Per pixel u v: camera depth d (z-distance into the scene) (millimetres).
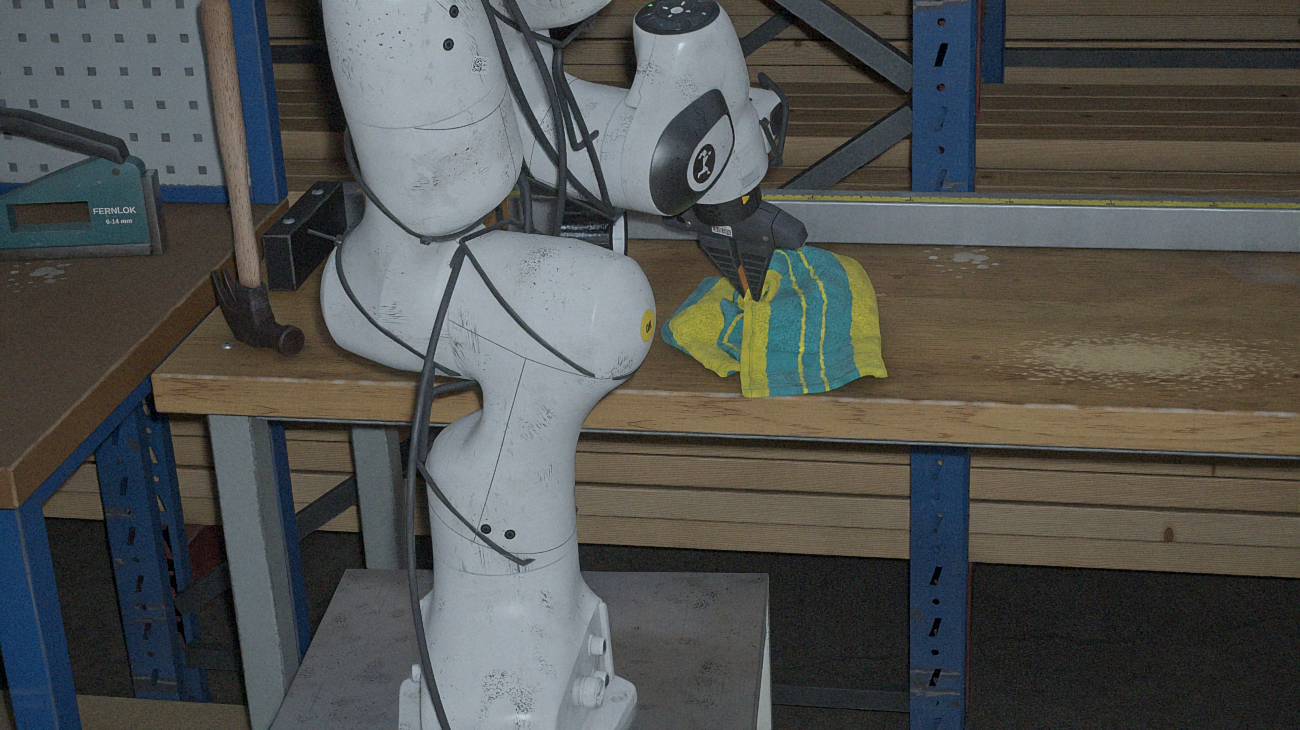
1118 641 3145
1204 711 2964
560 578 1577
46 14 2336
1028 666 3093
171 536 2974
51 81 2368
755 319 1878
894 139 2511
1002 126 3271
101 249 2239
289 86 3673
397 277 1465
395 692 1678
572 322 1448
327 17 1347
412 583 1453
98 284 2169
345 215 2263
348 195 2257
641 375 1892
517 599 1562
